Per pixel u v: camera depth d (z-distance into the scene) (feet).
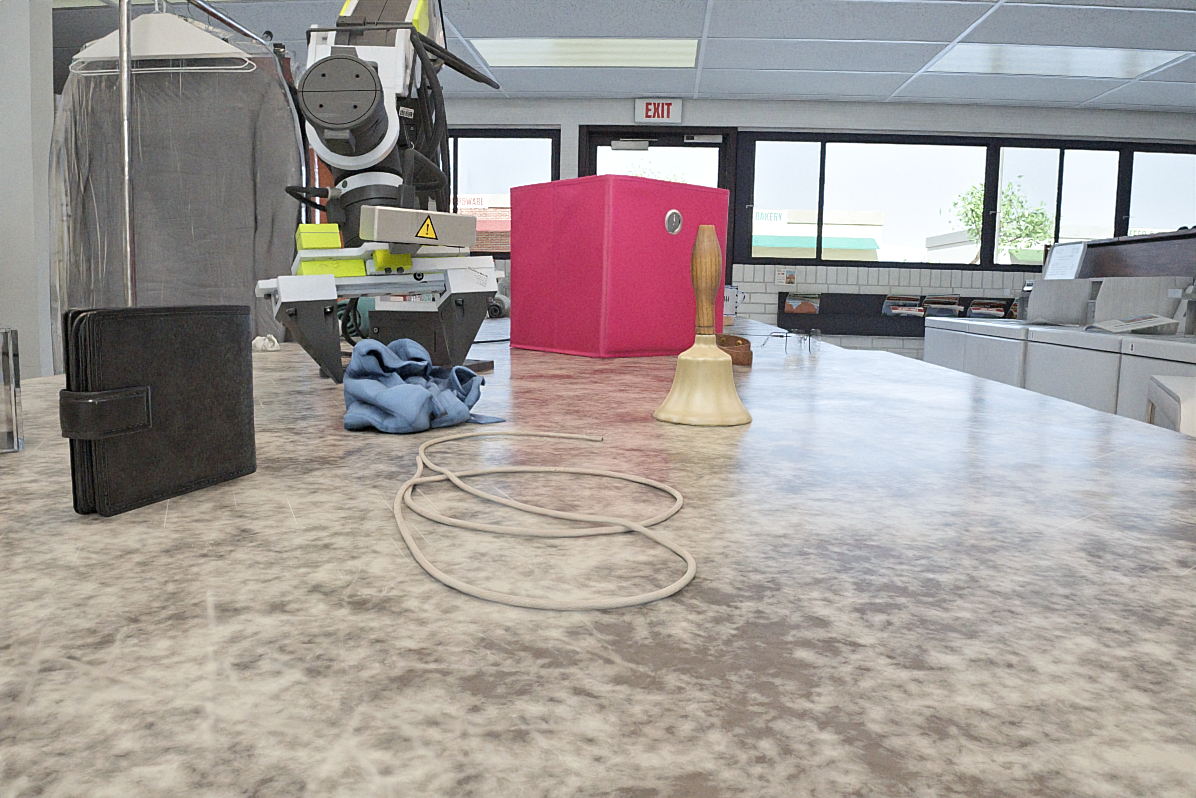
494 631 0.876
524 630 0.881
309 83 2.061
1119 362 8.460
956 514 1.387
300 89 2.056
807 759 0.642
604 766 0.628
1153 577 1.075
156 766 0.605
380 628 0.875
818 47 14.272
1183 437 2.234
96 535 1.160
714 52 14.816
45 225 9.944
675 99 18.286
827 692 0.753
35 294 9.857
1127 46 13.373
